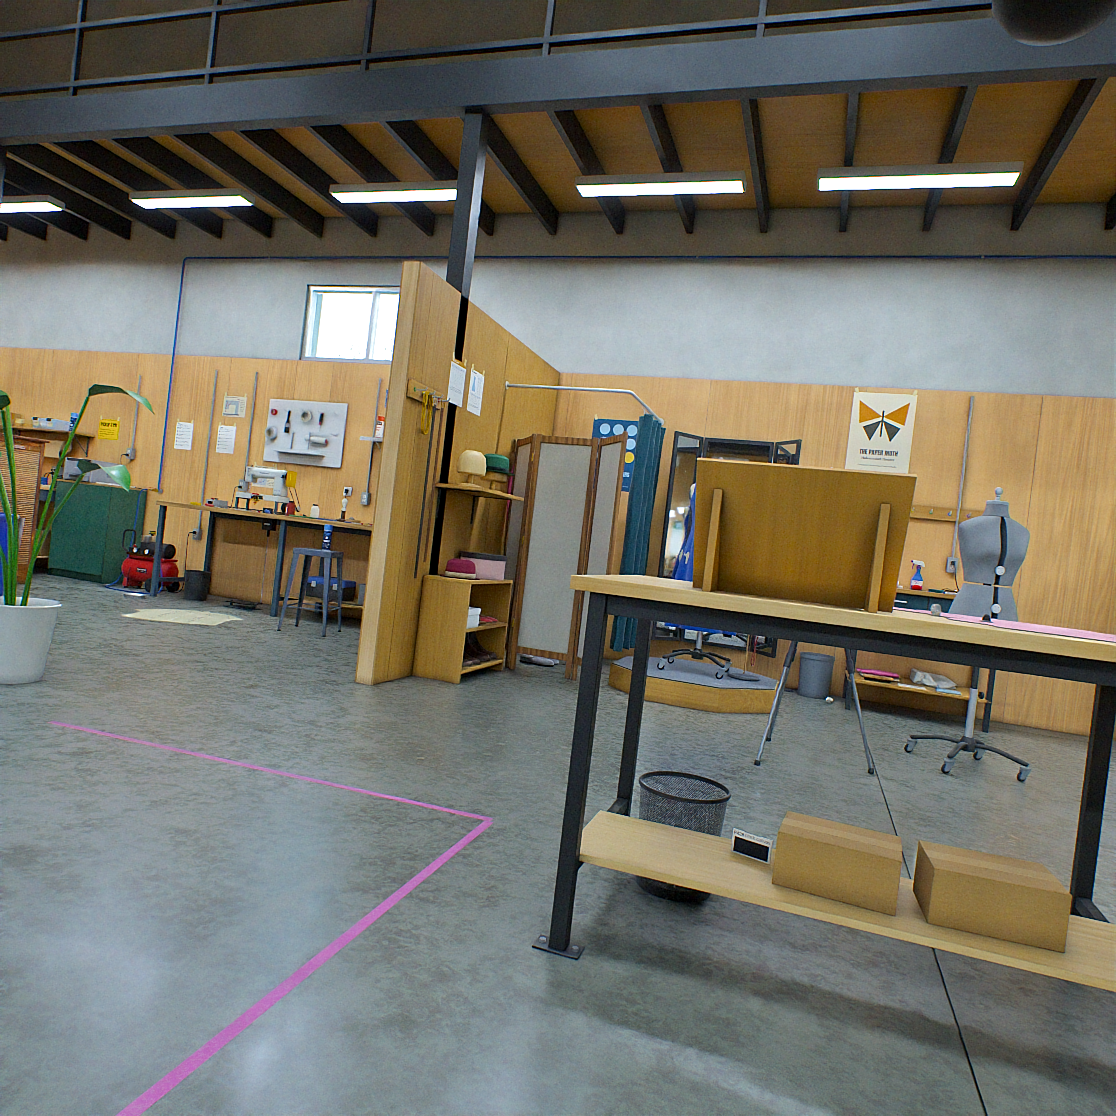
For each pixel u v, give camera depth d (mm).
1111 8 2247
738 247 6539
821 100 4905
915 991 1813
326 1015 1474
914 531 6064
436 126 5772
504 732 3790
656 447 6398
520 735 3768
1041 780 4105
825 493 1651
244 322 8048
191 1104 1216
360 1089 1292
